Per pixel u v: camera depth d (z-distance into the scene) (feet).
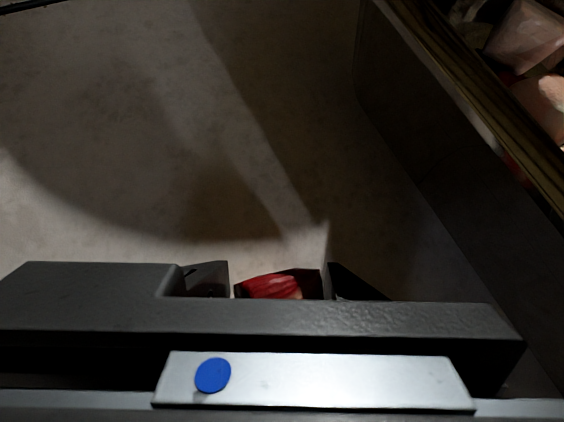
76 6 0.482
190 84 0.456
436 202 0.395
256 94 0.463
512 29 0.469
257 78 0.474
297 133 0.448
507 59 0.501
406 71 0.325
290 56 0.497
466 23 0.556
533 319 0.331
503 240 0.314
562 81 0.400
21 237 0.355
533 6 0.457
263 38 0.504
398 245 0.405
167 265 0.171
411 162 0.404
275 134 0.443
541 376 0.368
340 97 0.480
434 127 0.327
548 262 0.273
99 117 0.420
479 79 0.232
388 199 0.427
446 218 0.393
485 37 0.560
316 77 0.488
